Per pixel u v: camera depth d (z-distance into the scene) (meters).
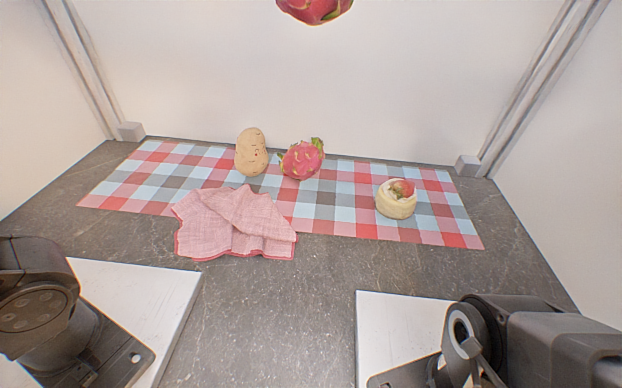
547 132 0.482
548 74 0.473
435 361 0.294
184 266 0.406
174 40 0.519
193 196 0.506
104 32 0.521
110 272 0.372
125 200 0.500
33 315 0.220
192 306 0.360
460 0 0.439
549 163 0.470
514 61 0.491
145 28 0.510
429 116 0.576
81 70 0.545
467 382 0.216
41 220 0.454
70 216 0.464
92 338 0.291
